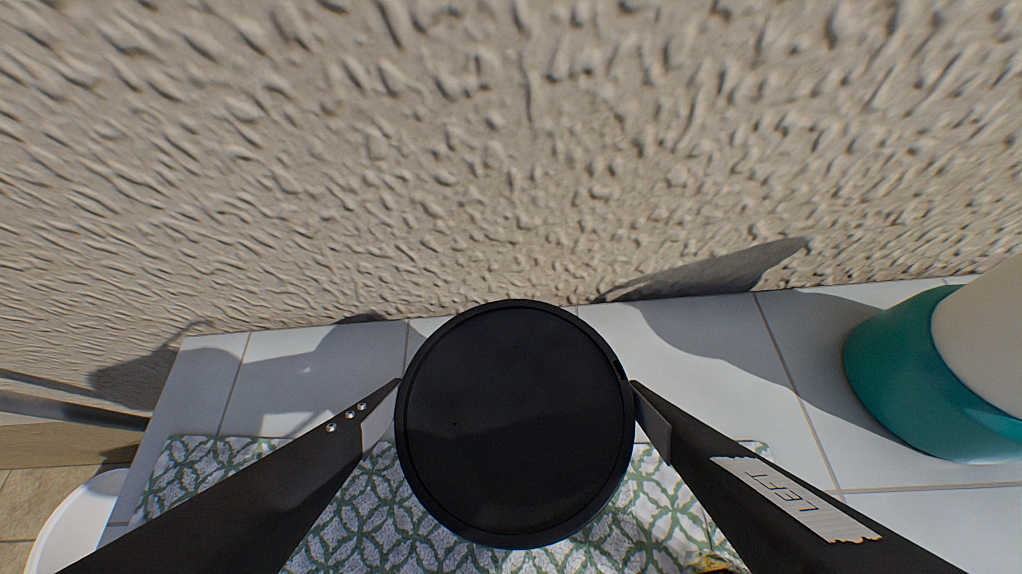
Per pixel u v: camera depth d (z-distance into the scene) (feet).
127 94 0.528
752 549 0.245
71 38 0.464
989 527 0.739
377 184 0.693
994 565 0.711
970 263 1.029
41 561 2.778
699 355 0.964
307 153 0.627
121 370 1.498
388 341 1.070
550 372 0.484
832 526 0.225
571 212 0.782
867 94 0.573
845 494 0.789
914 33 0.498
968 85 0.567
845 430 0.848
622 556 0.762
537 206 0.762
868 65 0.534
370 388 1.005
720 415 0.888
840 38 0.500
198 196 0.701
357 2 0.443
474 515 0.419
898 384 0.772
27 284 0.935
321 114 0.566
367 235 0.821
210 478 0.916
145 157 0.621
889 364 0.788
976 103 0.594
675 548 0.759
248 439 0.955
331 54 0.492
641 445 0.860
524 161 0.660
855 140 0.648
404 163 0.653
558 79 0.533
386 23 0.463
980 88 0.572
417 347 1.052
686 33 0.487
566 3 0.452
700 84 0.548
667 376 0.946
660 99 0.567
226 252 0.854
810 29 0.489
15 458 3.367
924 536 0.742
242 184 0.680
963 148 0.673
